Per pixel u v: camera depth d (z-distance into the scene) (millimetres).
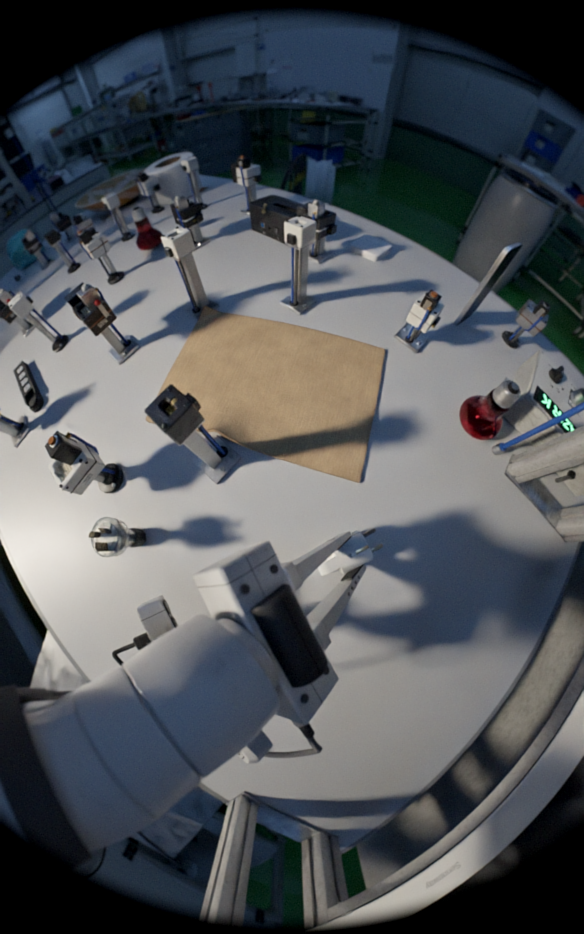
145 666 87
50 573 260
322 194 1588
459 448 312
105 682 75
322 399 322
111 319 272
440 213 2035
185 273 298
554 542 277
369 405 321
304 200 488
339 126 1628
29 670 723
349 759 209
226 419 306
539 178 855
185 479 298
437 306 292
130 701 69
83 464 219
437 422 321
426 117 1775
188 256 271
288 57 1113
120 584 263
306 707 122
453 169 2268
